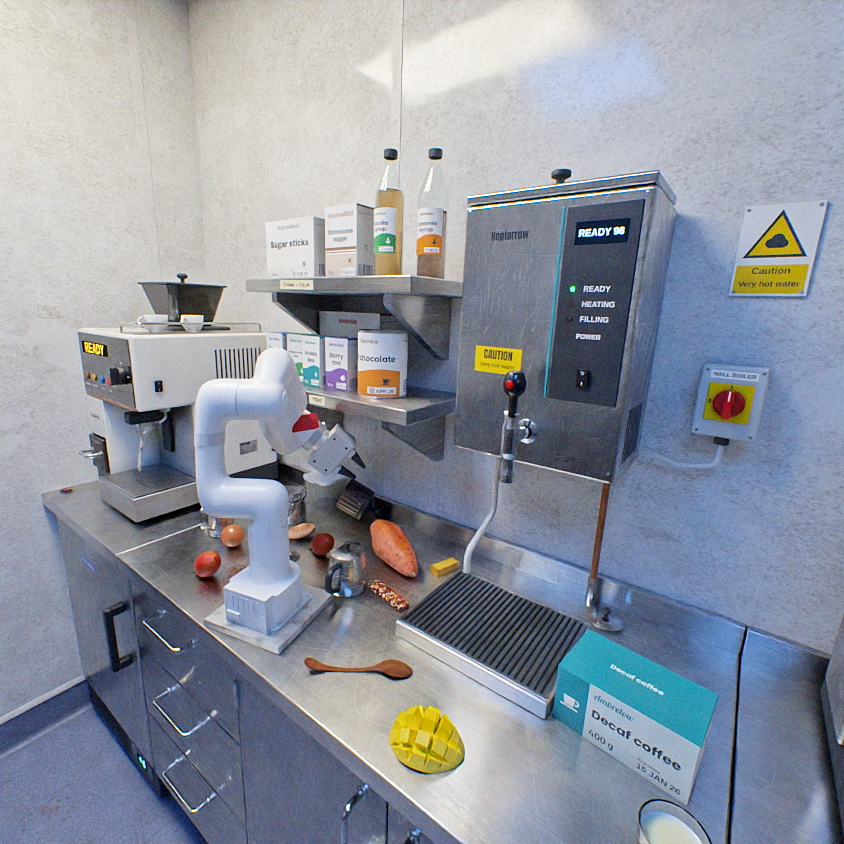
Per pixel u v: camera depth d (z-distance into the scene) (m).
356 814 0.741
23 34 1.313
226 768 1.034
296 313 1.284
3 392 1.412
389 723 0.723
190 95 1.696
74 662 1.706
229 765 1.020
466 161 1.092
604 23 0.873
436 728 0.690
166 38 1.602
